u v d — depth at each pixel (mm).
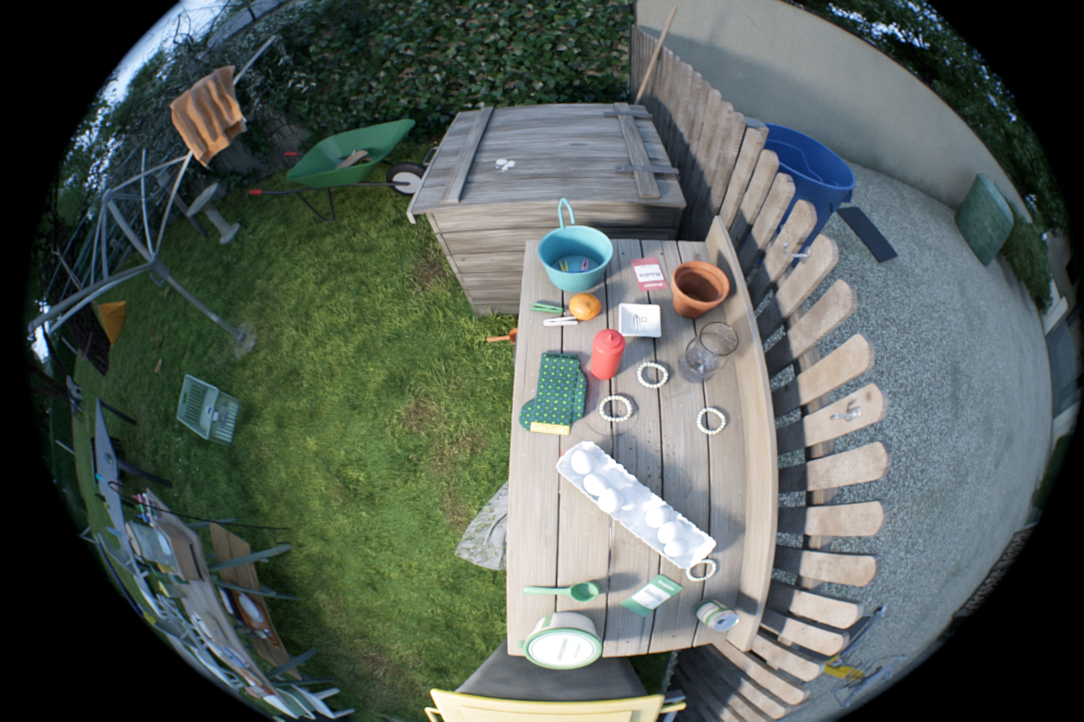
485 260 1398
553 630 422
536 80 2392
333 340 1836
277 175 2753
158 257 2745
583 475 705
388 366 1744
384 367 1742
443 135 2747
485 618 1091
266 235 2356
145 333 2031
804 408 680
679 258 967
